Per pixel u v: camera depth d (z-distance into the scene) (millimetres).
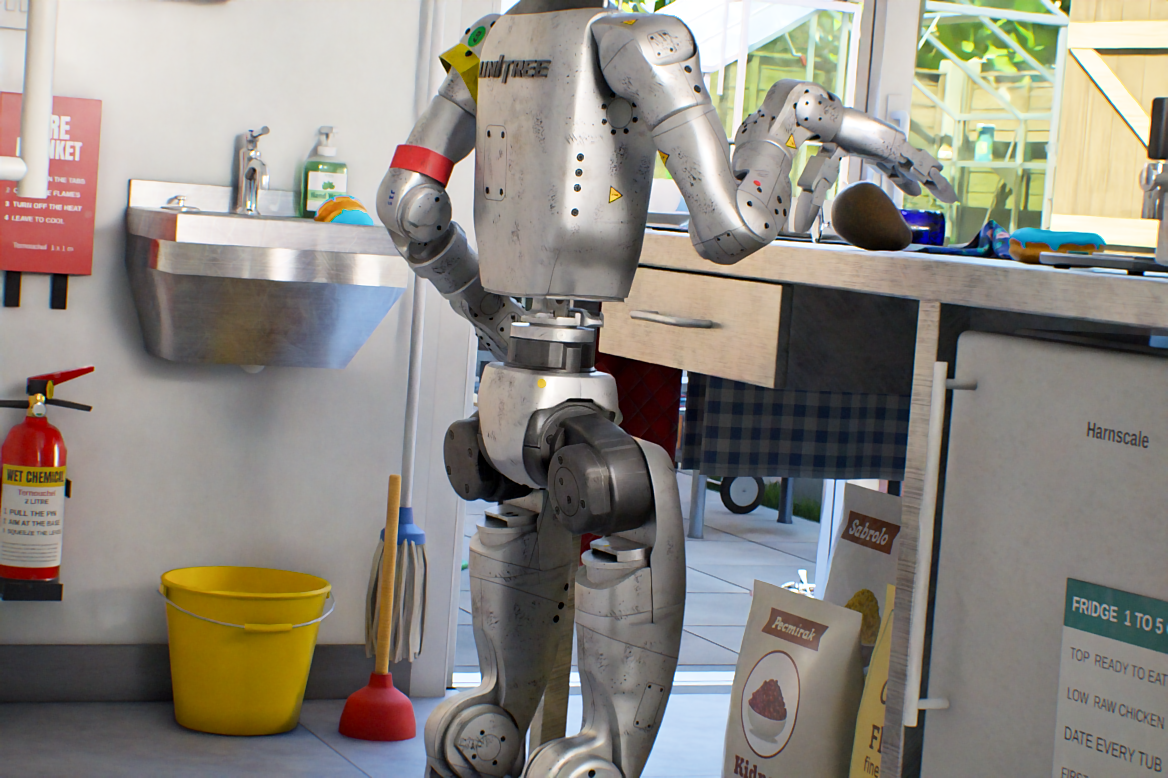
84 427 4388
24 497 4235
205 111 4417
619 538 2532
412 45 4554
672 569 2486
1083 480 2171
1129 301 2062
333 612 4601
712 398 3414
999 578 2286
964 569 2341
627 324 2989
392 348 4596
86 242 4310
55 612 4399
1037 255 2484
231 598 4184
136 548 4445
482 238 2585
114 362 4397
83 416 4385
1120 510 2121
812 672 3039
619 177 2485
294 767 4046
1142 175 1987
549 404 2508
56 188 4281
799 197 2571
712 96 13192
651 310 2928
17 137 4246
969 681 2325
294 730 4318
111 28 4338
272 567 4547
